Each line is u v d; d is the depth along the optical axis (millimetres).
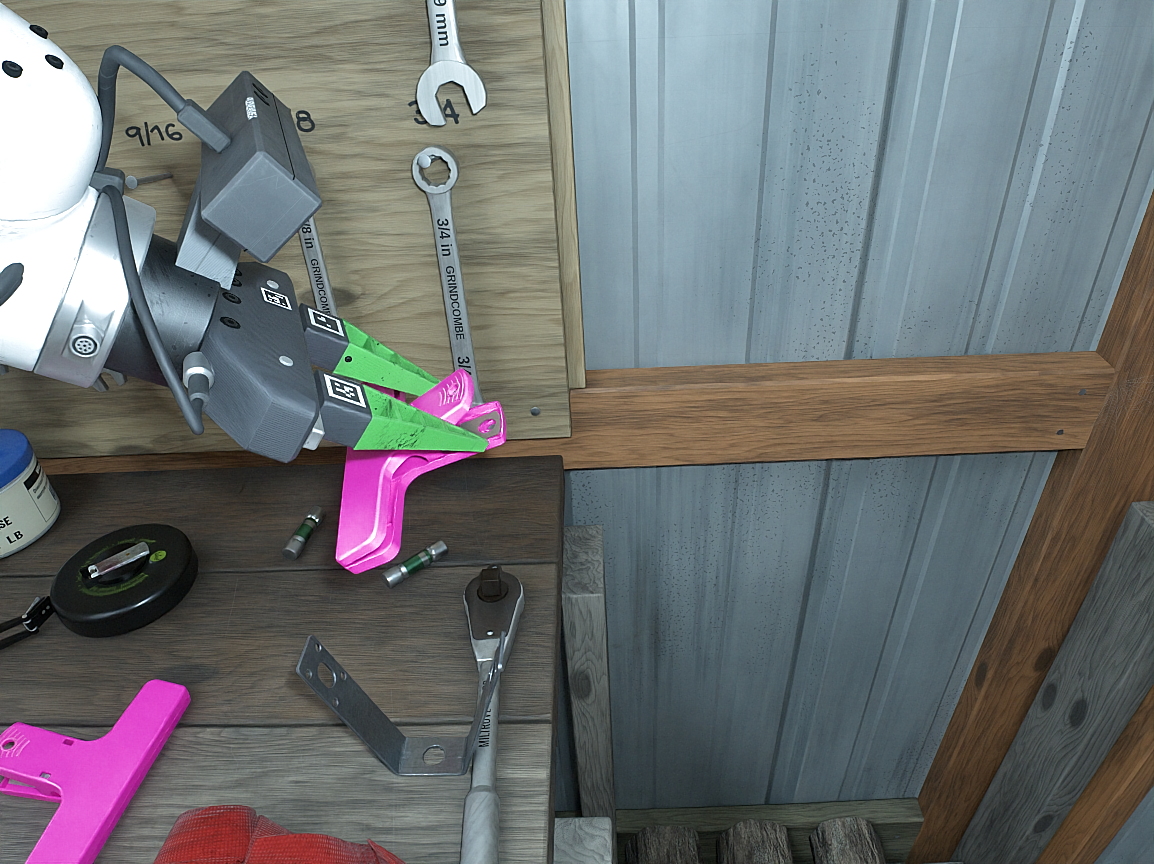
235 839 361
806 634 934
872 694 980
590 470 760
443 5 448
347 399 320
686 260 631
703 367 683
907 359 677
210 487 679
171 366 255
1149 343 631
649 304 658
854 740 1037
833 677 954
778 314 660
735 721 1009
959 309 656
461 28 481
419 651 515
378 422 325
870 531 808
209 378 283
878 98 555
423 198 546
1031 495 783
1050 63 541
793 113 564
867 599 870
